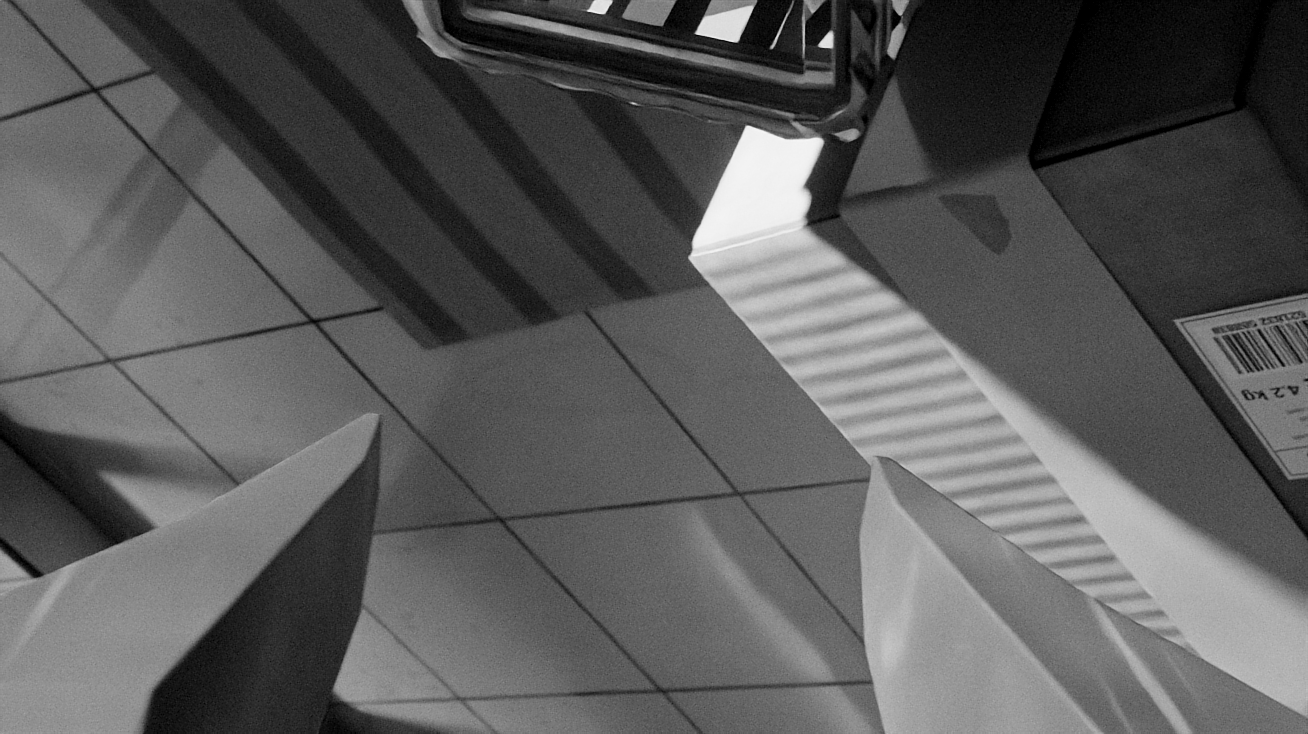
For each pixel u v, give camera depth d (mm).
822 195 492
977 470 538
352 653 2618
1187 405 491
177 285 2133
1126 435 507
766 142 524
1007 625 182
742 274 511
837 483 2014
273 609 183
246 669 177
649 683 2427
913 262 486
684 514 2141
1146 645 180
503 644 2472
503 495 2227
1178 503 519
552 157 1790
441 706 2647
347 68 1792
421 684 2619
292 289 2072
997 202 462
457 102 1778
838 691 2301
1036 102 462
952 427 528
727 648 2310
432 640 2523
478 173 1838
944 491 549
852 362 522
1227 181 438
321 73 1808
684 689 2410
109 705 150
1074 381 498
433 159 1845
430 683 2609
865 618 224
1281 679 560
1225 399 487
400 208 1909
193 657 161
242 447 2331
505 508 2245
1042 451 522
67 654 157
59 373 2342
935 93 489
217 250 2064
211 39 1818
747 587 2204
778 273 506
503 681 2541
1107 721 164
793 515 2078
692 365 1951
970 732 190
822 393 536
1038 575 195
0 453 2478
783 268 505
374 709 2716
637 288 1880
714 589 2229
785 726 2397
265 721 187
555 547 2271
